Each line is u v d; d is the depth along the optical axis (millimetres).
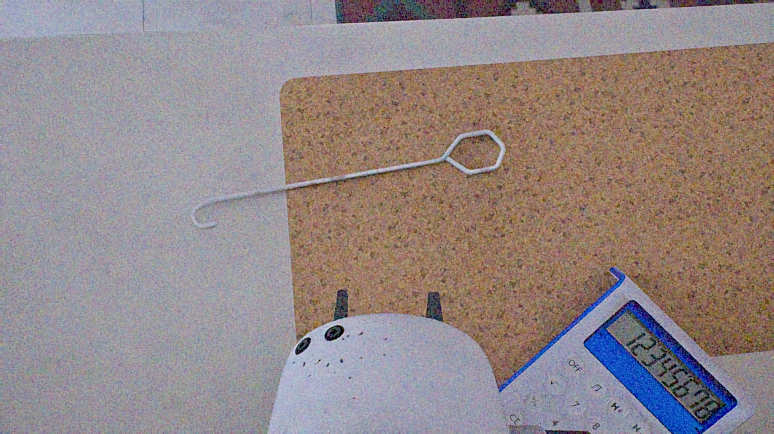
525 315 282
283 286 281
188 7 1093
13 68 291
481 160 294
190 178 287
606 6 1141
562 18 314
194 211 278
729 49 313
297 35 303
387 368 125
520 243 288
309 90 295
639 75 307
